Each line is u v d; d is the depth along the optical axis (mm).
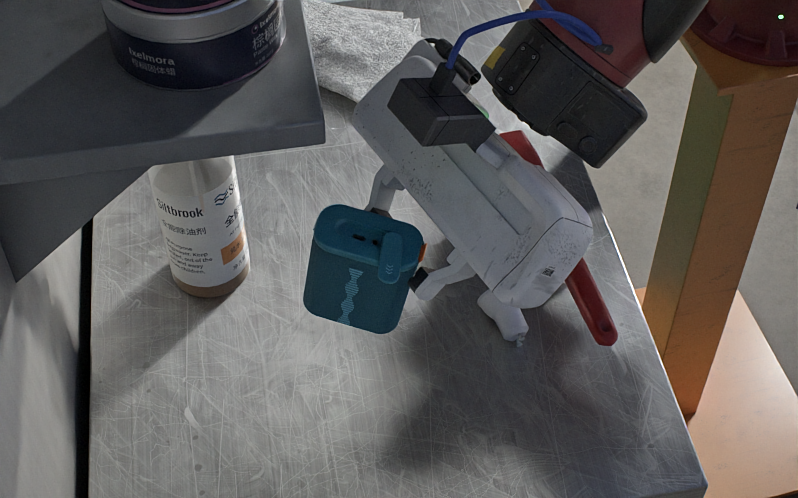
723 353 2081
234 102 700
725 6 1370
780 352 2089
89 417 1018
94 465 982
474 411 1001
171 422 1009
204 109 697
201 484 964
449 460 968
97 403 1027
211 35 681
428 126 692
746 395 2014
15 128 695
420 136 698
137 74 713
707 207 1587
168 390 1034
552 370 1026
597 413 991
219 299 1104
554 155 1216
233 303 1100
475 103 797
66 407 995
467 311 1078
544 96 725
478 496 942
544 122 732
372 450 979
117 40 707
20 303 875
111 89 715
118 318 1094
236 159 1238
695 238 1635
